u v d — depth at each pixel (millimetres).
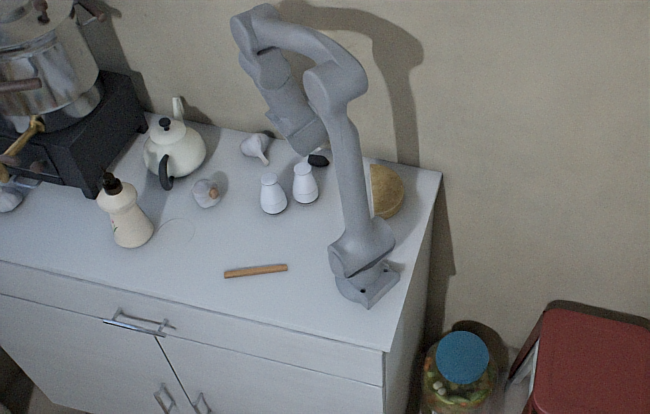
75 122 1272
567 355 1531
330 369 1275
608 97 1202
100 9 1328
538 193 1428
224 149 1462
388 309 1217
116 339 1405
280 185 1325
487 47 1182
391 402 1474
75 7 1340
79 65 1229
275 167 1435
